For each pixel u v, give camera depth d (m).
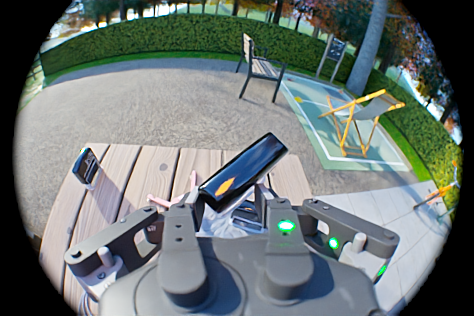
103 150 0.368
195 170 0.384
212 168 0.396
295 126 1.999
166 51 3.966
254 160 0.111
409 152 2.514
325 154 1.709
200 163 0.401
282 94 2.659
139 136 1.449
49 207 0.692
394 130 3.159
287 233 0.050
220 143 1.557
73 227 0.211
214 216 0.313
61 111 1.535
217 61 3.536
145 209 0.074
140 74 2.569
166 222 0.057
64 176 0.933
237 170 0.107
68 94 1.908
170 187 0.343
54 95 1.868
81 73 2.708
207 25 3.509
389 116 3.592
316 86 3.532
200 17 3.321
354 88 4.267
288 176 0.417
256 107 2.154
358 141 2.105
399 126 3.218
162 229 0.075
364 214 1.213
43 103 1.634
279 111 2.194
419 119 2.458
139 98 1.940
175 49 3.957
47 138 1.134
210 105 2.009
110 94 1.963
